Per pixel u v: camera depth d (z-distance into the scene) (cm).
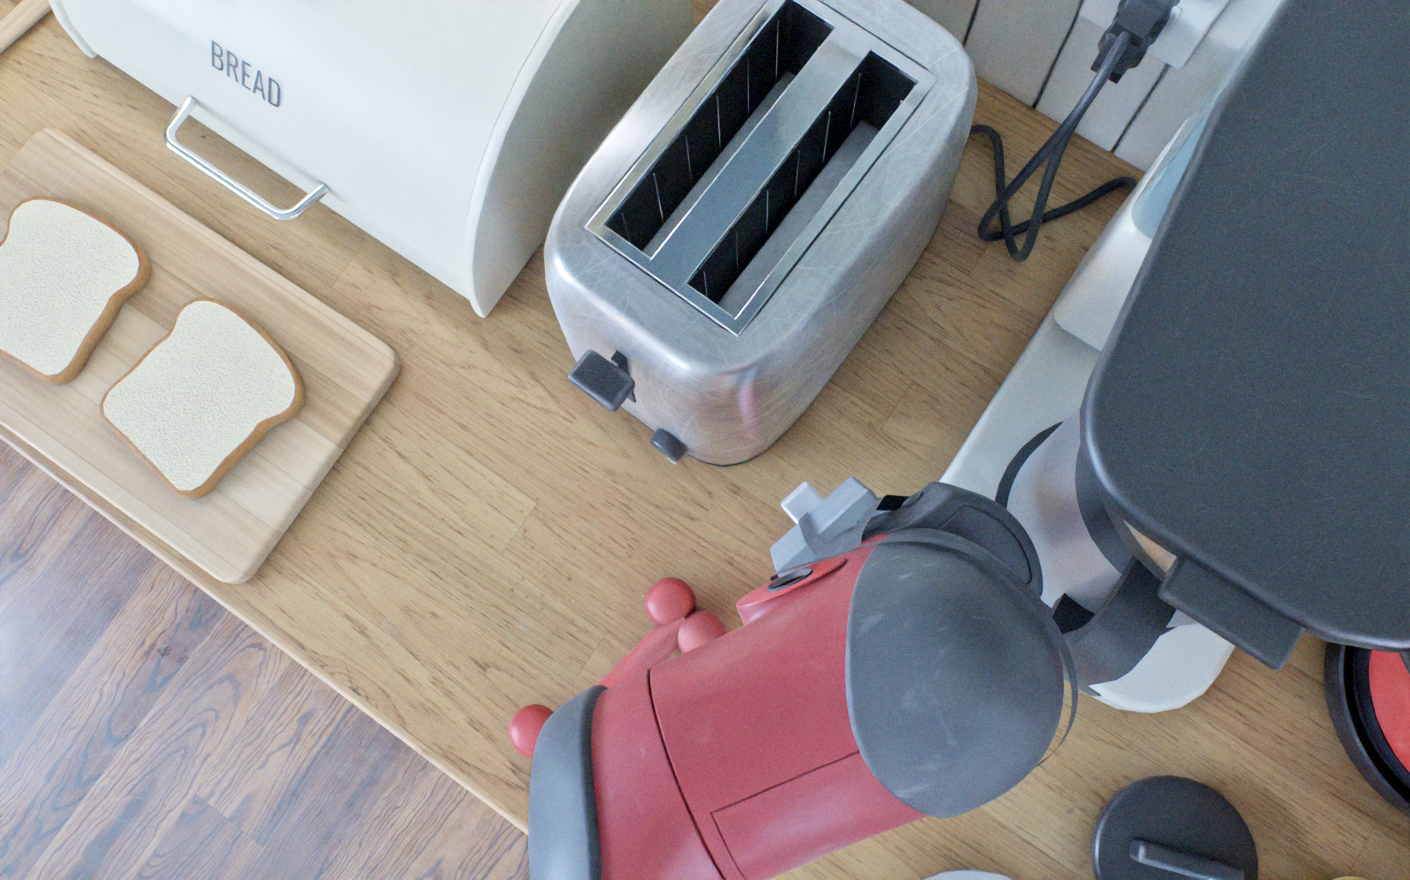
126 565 174.5
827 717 39.9
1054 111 83.7
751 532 79.3
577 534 79.8
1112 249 64.3
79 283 82.6
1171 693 71.7
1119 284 66.7
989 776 39.5
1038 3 74.7
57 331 81.8
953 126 65.0
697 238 63.9
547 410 81.9
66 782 167.7
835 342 71.3
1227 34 67.1
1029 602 41.6
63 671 171.4
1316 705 74.9
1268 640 42.7
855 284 65.4
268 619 79.6
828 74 65.7
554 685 77.6
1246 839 71.2
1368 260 45.3
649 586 78.8
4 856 165.8
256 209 86.6
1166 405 44.4
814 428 80.7
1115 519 51.0
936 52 65.8
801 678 40.6
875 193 64.1
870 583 41.6
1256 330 44.9
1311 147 46.4
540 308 83.7
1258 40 48.0
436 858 162.8
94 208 85.3
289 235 86.0
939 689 38.8
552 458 81.1
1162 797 71.9
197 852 164.6
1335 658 73.9
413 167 74.4
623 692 43.3
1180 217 46.1
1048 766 74.9
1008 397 76.4
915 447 80.0
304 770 166.4
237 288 83.3
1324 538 43.0
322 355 81.8
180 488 78.8
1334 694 73.7
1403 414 43.9
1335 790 73.7
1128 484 43.8
